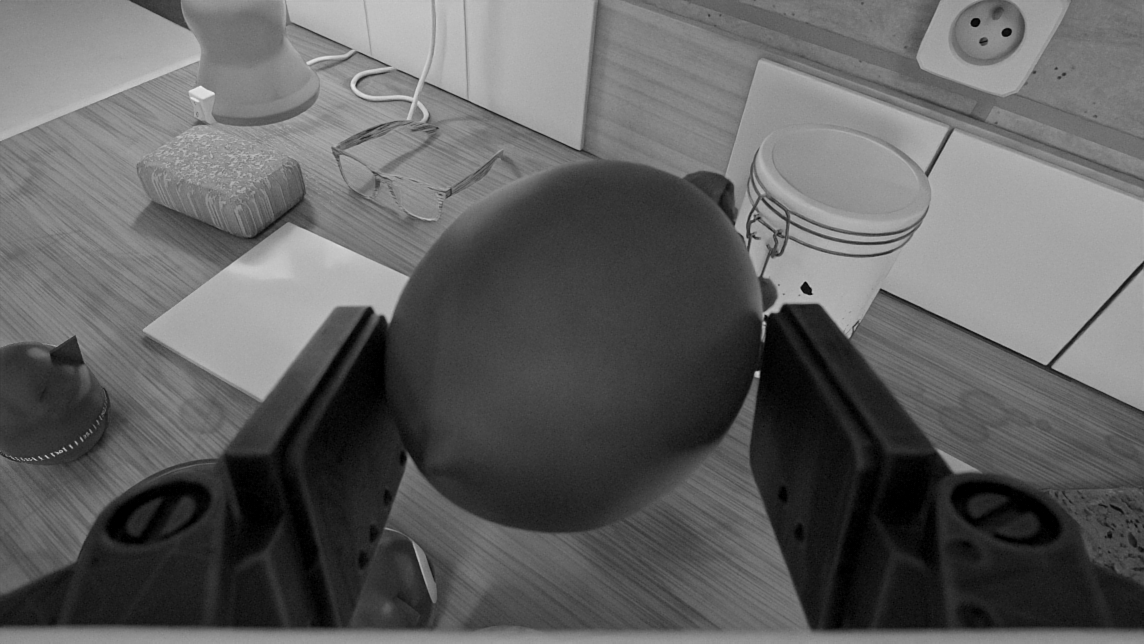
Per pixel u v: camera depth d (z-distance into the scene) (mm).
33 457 376
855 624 74
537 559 387
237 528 69
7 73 767
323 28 793
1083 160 431
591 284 81
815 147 427
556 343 79
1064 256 458
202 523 62
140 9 898
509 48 644
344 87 730
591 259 83
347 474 85
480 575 378
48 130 643
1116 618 57
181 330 475
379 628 294
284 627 71
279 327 483
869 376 80
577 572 383
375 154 648
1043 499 63
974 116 464
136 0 1074
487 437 80
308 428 74
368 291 513
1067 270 462
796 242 402
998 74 404
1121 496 422
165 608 53
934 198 489
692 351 86
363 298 508
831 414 77
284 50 662
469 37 665
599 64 602
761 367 106
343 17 760
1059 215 445
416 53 724
